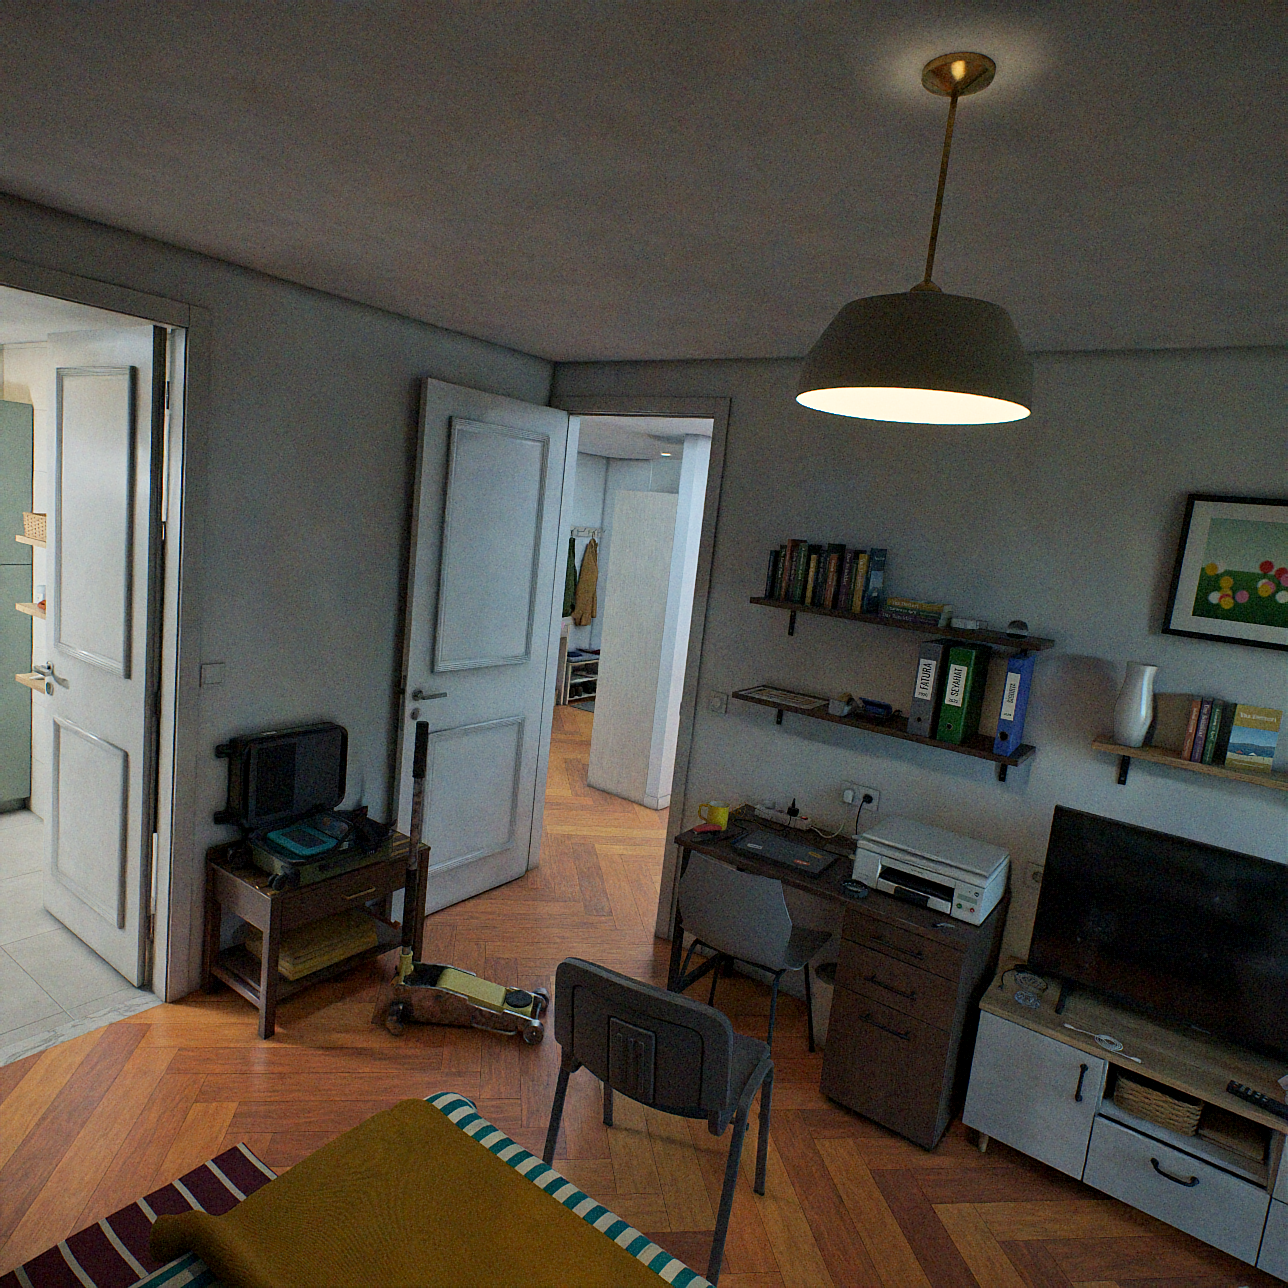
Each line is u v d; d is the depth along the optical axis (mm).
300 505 3193
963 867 2730
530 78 1380
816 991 3234
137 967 3131
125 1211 2214
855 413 1452
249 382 2961
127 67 1498
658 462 5923
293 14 1266
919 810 3209
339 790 3454
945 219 1792
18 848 4156
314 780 3325
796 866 2962
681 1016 1998
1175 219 1672
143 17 1323
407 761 3656
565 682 8252
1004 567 2989
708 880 2876
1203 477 2638
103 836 3233
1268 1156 2390
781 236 2002
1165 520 2701
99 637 3166
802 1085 3003
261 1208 1518
